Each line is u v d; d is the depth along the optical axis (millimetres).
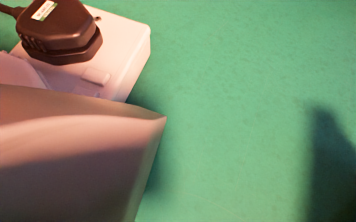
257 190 171
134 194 65
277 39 242
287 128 196
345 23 263
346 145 194
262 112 201
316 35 250
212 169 175
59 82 156
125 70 166
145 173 73
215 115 196
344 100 215
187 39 231
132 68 180
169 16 243
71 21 147
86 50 156
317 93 215
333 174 181
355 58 240
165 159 175
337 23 262
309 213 167
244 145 186
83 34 147
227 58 225
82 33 147
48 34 141
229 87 210
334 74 228
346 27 260
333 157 188
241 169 177
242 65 222
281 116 201
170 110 194
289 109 205
